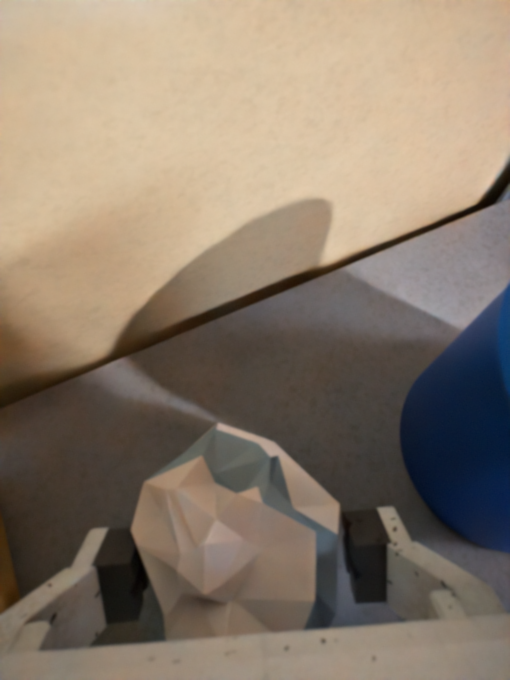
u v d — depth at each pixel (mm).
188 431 167
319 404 171
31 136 93
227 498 117
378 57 114
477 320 117
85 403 171
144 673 76
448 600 96
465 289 190
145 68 91
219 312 198
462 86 138
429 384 139
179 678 75
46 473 161
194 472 123
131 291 156
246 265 174
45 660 80
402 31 111
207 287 176
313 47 104
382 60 116
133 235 132
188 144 112
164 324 186
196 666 77
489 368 97
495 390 94
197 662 77
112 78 90
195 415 169
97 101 93
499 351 90
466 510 129
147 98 97
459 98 143
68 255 128
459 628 81
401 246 198
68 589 107
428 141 155
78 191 110
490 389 97
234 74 101
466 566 151
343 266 213
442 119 148
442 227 201
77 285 141
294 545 114
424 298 188
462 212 218
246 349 179
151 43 87
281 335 182
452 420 117
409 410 156
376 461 163
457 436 115
